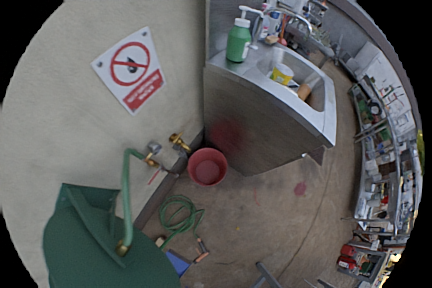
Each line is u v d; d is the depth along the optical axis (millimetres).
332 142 242
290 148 400
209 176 1086
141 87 256
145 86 265
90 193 263
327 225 949
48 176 114
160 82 300
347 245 754
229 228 976
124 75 191
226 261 889
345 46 1371
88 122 180
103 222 222
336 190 1061
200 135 915
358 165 1161
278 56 394
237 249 923
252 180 1087
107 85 171
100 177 289
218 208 1021
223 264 880
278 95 269
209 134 769
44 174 102
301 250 891
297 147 369
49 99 71
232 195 1051
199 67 401
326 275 721
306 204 1027
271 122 364
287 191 1064
